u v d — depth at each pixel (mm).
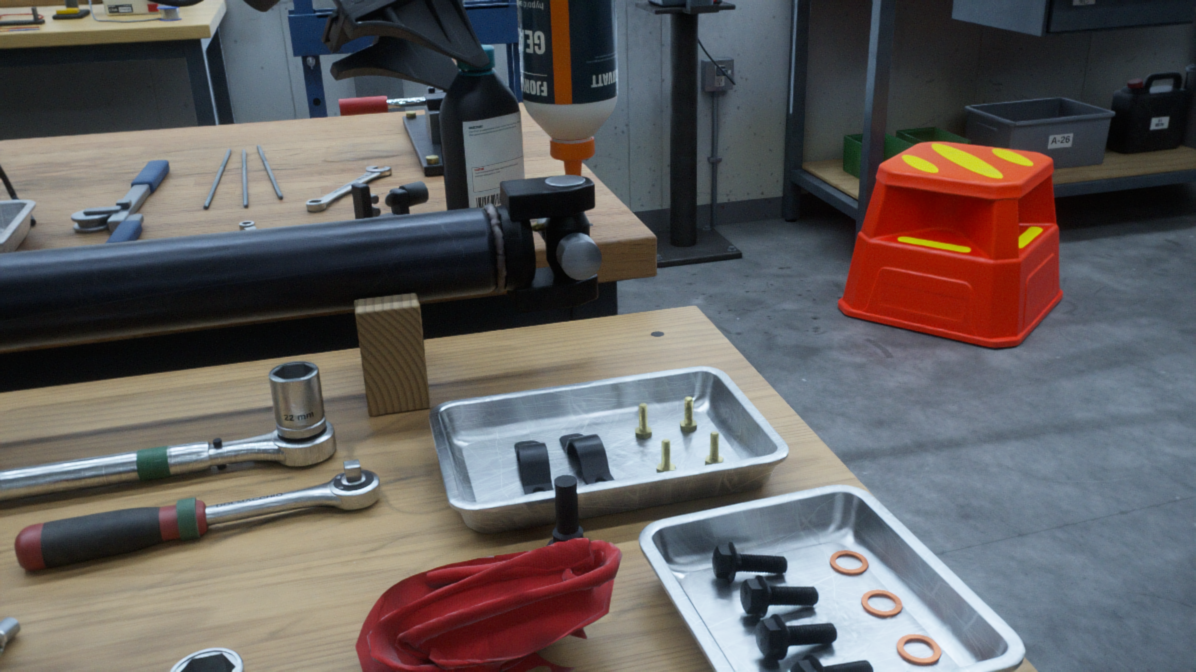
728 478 634
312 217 1036
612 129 3662
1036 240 2925
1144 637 1785
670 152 3513
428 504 648
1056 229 3036
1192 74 3800
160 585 582
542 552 509
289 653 528
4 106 3166
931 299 2907
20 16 2843
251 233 736
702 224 3881
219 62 3212
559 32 894
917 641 517
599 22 901
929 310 2918
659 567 537
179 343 918
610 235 960
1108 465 2286
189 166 1234
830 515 600
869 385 2664
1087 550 2009
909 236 2970
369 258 737
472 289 770
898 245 2935
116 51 2649
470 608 488
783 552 586
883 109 3191
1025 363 2756
